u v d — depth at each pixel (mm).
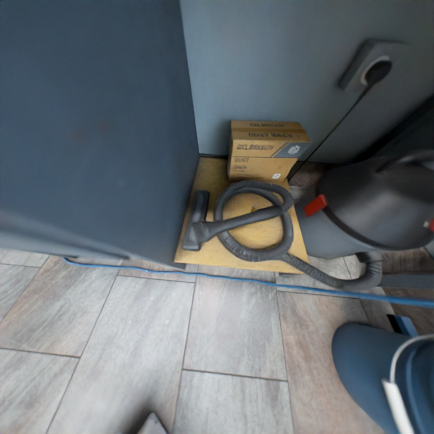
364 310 474
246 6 290
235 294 489
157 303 470
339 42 322
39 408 346
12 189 78
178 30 281
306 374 388
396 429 256
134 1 156
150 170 221
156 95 219
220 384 374
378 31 304
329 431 337
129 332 428
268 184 463
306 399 364
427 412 218
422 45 315
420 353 262
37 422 334
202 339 423
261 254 333
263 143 393
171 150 298
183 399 359
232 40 333
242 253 337
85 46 109
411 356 264
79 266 528
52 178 96
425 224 267
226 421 342
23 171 81
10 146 76
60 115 97
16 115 77
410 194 272
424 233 285
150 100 204
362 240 332
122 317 447
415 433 228
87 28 110
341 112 447
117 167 152
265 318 454
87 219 123
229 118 494
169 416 344
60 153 99
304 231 488
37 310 452
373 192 301
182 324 441
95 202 130
